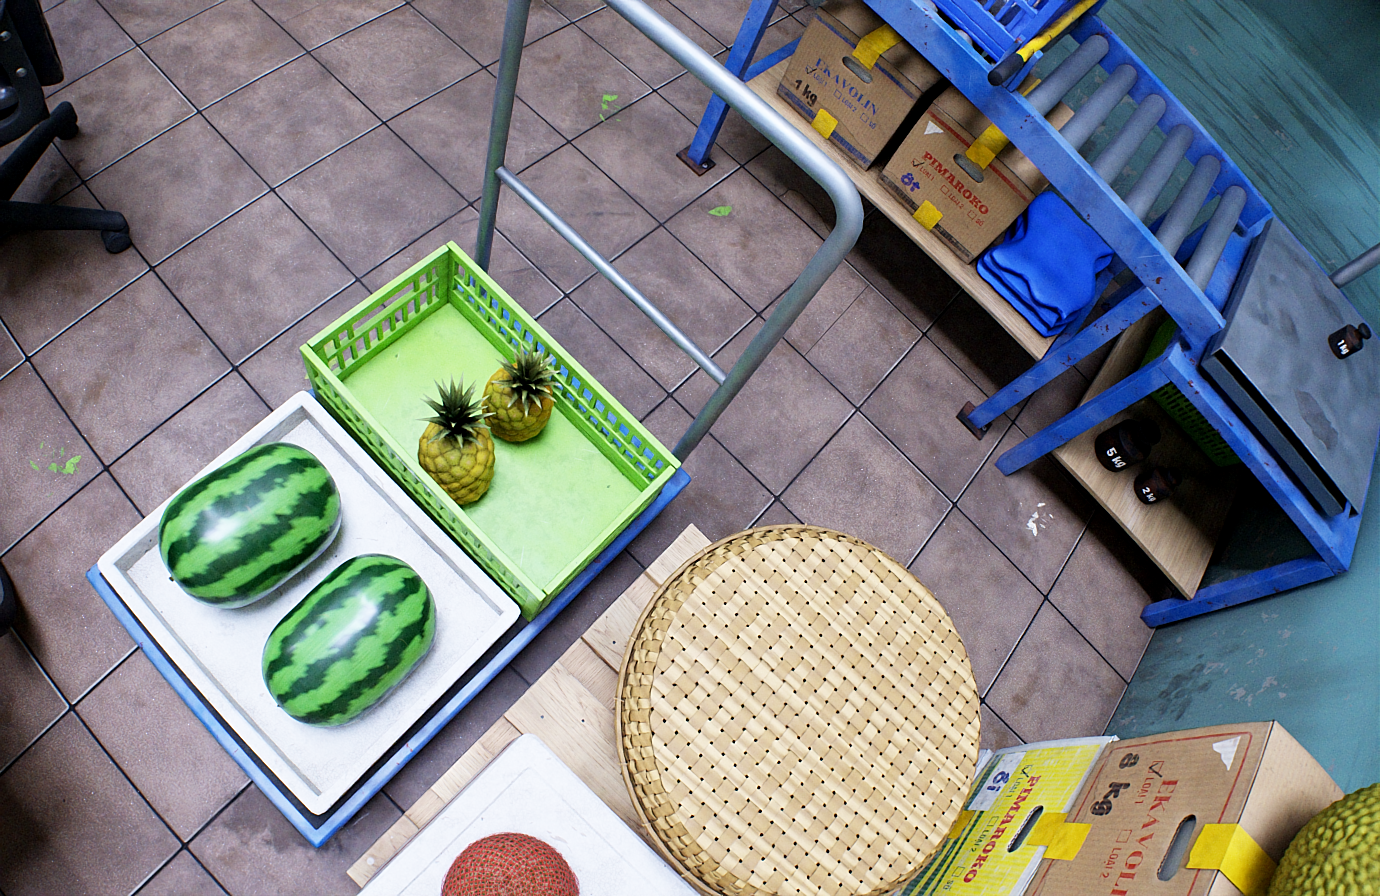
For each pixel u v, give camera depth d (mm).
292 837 1179
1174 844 677
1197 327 1258
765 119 727
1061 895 742
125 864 1088
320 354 1133
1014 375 1906
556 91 1852
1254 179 1677
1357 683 1080
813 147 723
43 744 1113
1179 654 1602
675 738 840
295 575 1127
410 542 1189
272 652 961
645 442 1189
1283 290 1356
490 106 1787
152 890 1087
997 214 1493
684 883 932
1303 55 1413
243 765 1034
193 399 1383
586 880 908
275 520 990
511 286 1632
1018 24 1320
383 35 1789
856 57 1469
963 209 1539
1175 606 1653
